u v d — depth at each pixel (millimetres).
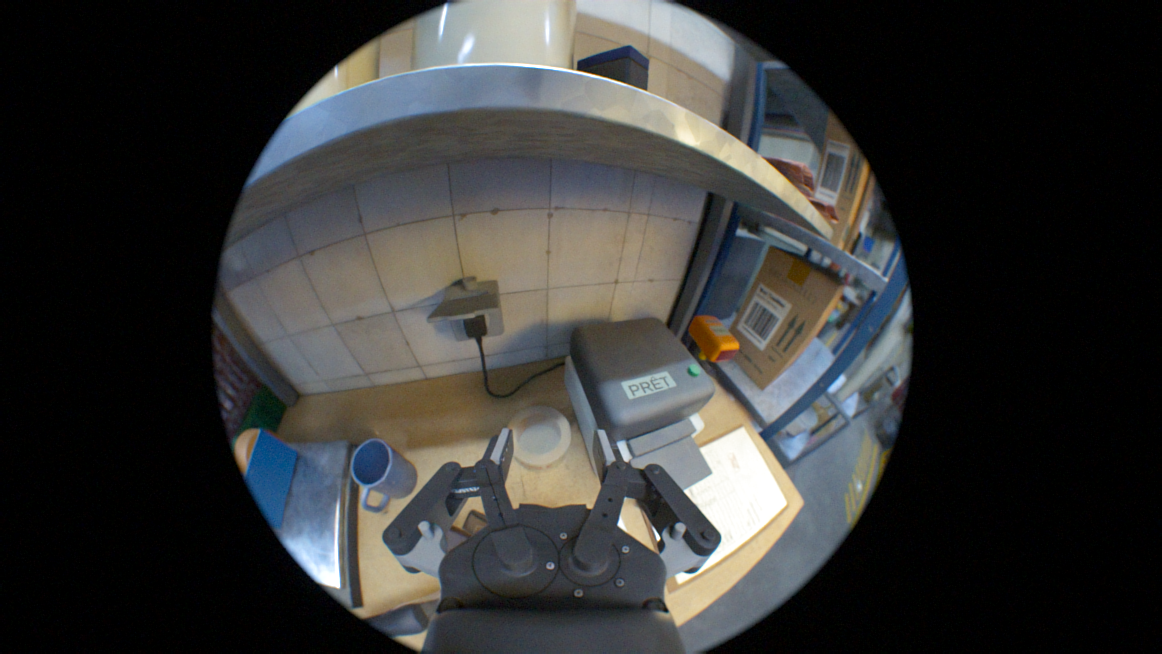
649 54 164
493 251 339
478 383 463
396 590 130
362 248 251
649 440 281
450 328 405
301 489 160
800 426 813
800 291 314
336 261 241
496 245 334
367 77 52
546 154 182
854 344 176
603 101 55
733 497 264
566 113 57
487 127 71
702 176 154
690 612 128
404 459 271
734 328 513
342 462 229
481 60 55
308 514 137
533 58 62
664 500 78
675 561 50
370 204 219
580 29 129
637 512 273
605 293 469
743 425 383
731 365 513
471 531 229
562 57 70
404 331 372
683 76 192
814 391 256
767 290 398
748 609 317
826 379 231
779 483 264
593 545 53
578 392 372
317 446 231
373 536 185
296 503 138
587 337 353
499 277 373
